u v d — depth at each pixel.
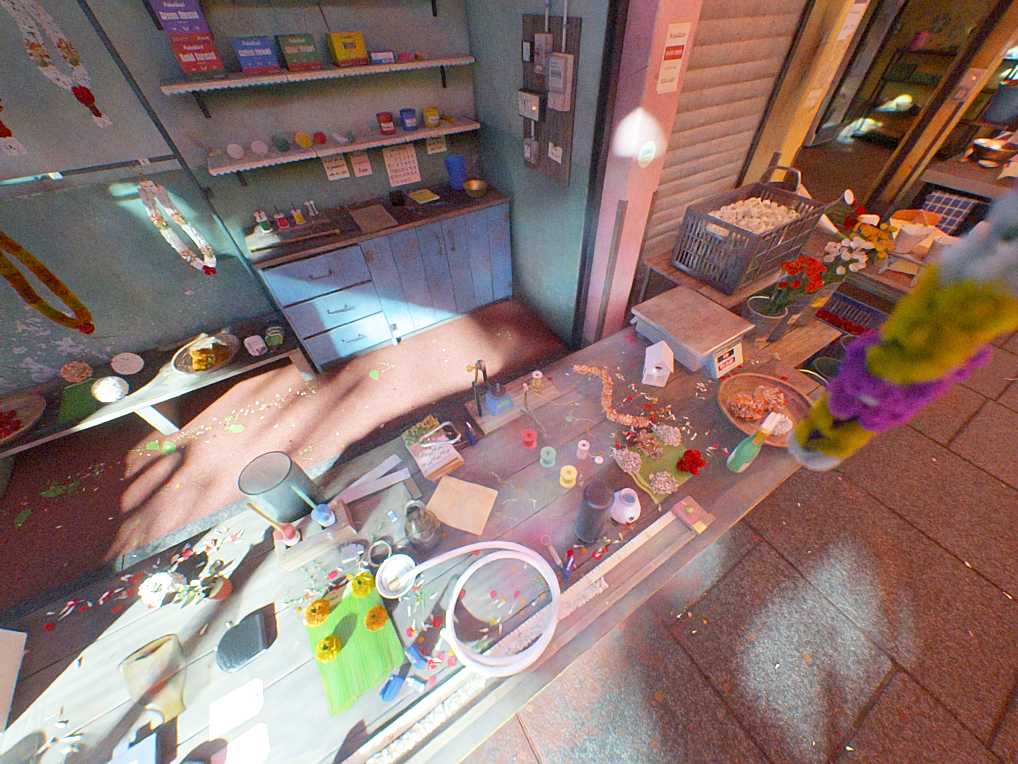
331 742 0.711
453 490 1.048
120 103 1.572
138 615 0.860
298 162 2.021
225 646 0.801
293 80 1.649
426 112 2.082
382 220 2.101
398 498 1.049
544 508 1.024
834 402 0.376
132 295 1.986
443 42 2.043
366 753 0.691
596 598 0.861
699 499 1.037
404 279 2.286
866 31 4.503
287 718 0.735
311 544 0.904
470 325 2.724
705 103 1.758
